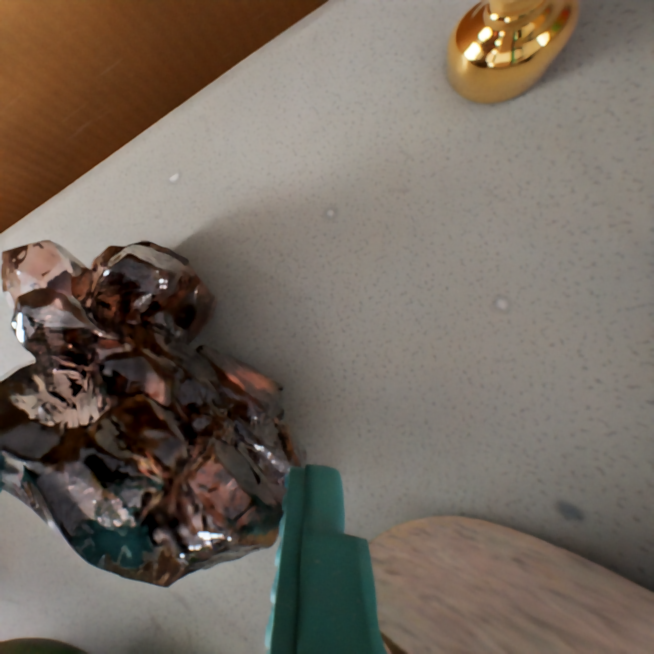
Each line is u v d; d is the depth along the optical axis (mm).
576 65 149
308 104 186
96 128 311
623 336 135
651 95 142
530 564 120
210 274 194
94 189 226
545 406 139
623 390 134
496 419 144
